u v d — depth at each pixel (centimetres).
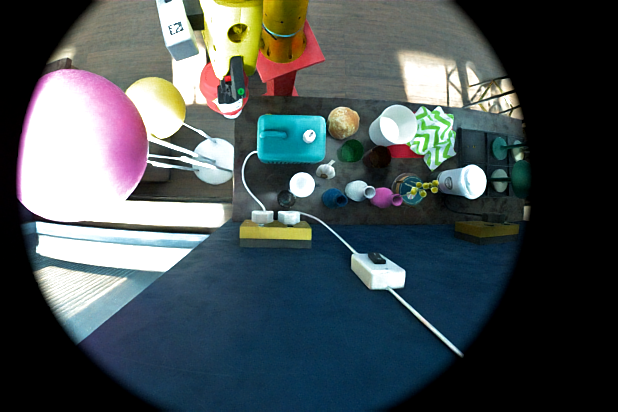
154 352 15.3
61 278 49.2
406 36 162.0
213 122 162.0
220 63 22.6
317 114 72.0
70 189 23.6
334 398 11.9
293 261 37.5
